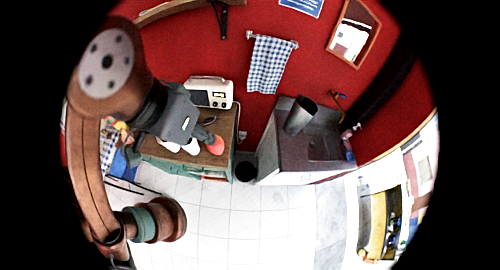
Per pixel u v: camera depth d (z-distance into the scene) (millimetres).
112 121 288
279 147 533
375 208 780
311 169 491
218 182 1175
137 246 470
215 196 1091
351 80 411
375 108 400
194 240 791
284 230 966
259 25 284
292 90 562
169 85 116
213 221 948
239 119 815
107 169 822
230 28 296
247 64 449
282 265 715
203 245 780
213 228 907
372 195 943
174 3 85
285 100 609
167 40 286
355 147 625
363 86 410
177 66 424
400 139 227
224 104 509
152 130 93
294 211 1090
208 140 218
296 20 241
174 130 108
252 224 984
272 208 1095
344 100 550
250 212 1052
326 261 672
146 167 1078
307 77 475
